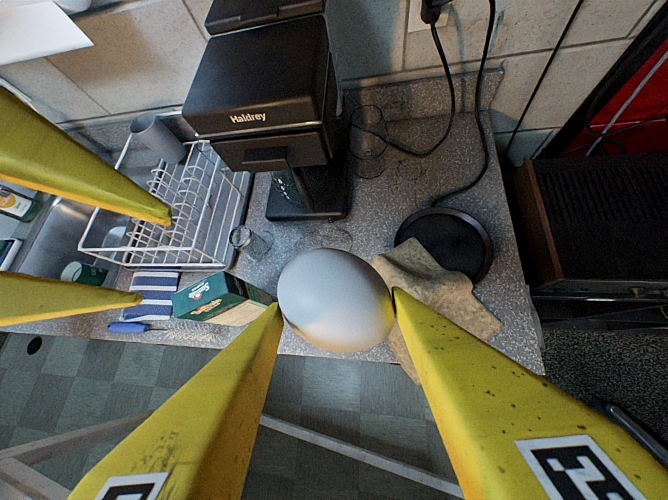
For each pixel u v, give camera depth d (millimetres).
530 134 669
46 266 758
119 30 501
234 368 105
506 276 451
